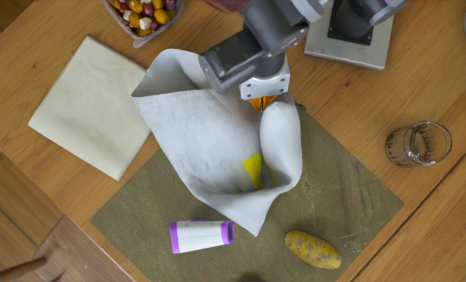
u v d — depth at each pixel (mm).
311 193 774
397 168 784
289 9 463
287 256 763
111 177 766
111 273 1047
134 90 768
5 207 1492
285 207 770
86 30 788
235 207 704
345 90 794
